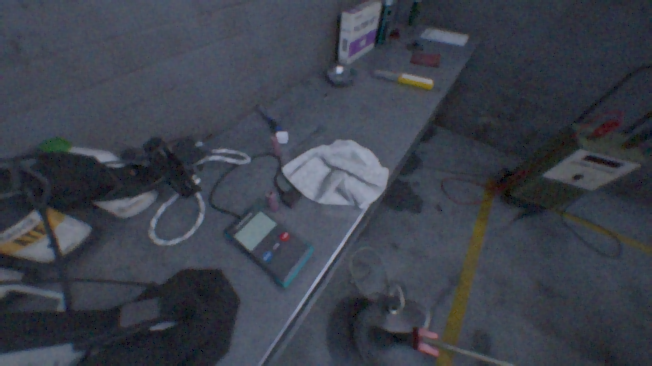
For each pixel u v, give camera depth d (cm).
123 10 42.4
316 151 62.8
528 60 148.7
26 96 37.8
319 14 87.6
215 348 36.5
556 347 106.7
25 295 42.3
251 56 71.2
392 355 76.6
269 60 78.2
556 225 149.4
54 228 41.6
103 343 26.7
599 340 108.4
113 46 43.7
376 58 114.2
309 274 45.0
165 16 48.1
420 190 168.4
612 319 114.1
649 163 145.7
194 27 53.8
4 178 18.1
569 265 132.1
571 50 134.1
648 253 136.8
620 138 115.5
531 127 173.0
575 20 125.6
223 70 65.6
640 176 152.8
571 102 149.5
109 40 42.8
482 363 102.9
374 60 112.6
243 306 41.3
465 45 126.5
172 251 48.0
